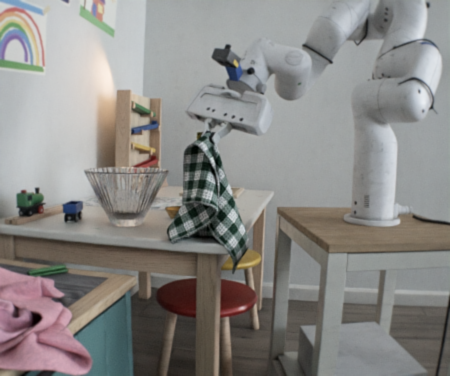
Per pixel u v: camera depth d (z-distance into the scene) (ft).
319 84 6.316
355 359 3.063
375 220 2.993
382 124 3.008
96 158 5.479
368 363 2.991
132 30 6.289
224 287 4.230
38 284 2.093
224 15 6.484
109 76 5.680
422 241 2.475
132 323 5.623
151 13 6.708
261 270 6.142
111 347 2.524
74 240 3.117
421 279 6.291
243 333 5.431
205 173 2.868
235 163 6.691
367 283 6.468
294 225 3.176
